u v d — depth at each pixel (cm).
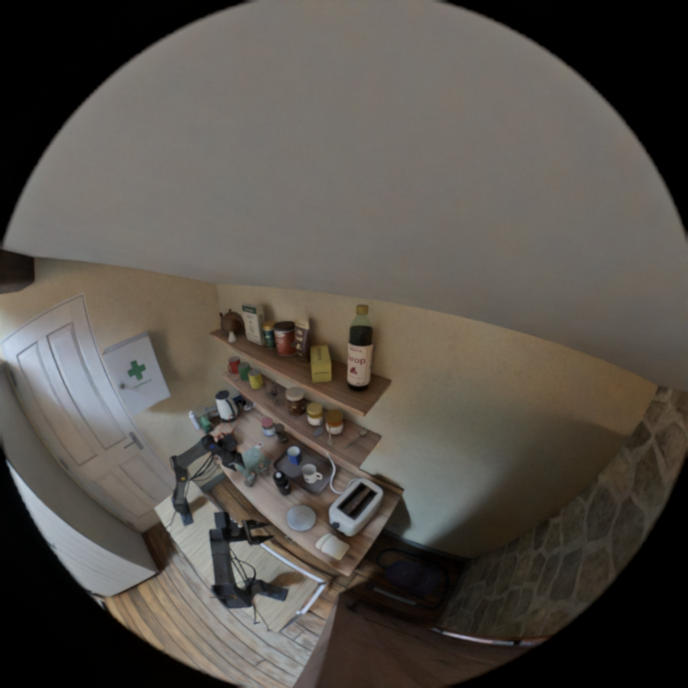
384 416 78.2
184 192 11.0
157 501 93.6
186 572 56.5
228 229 20.9
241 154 7.6
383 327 65.2
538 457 43.8
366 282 40.5
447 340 54.5
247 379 116.7
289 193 12.4
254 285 95.4
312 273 42.6
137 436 86.4
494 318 37.7
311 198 12.9
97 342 59.5
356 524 63.4
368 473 98.8
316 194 12.3
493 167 5.3
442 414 62.9
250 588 28.5
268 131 5.9
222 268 53.6
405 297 46.1
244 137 6.1
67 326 38.5
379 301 62.8
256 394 105.7
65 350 38.1
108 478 56.8
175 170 7.6
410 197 10.4
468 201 8.7
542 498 43.2
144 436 91.6
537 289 15.4
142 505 78.4
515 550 46.1
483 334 47.7
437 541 91.9
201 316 123.3
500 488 55.7
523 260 11.9
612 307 8.0
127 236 20.0
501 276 16.9
